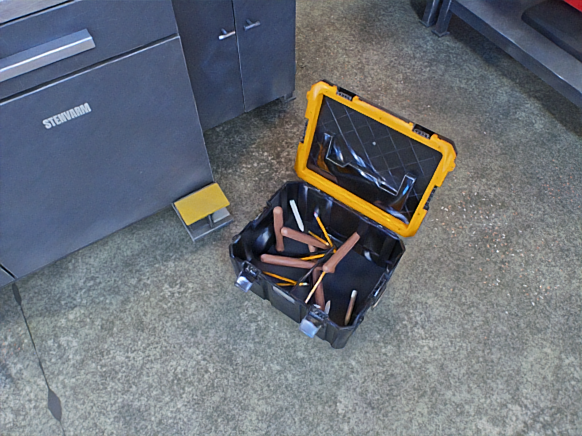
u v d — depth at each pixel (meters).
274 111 1.936
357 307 1.476
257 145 1.839
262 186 1.734
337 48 2.145
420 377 1.369
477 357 1.399
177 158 1.429
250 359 1.398
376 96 1.980
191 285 1.525
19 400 1.338
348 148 1.356
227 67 1.624
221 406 1.328
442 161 1.175
